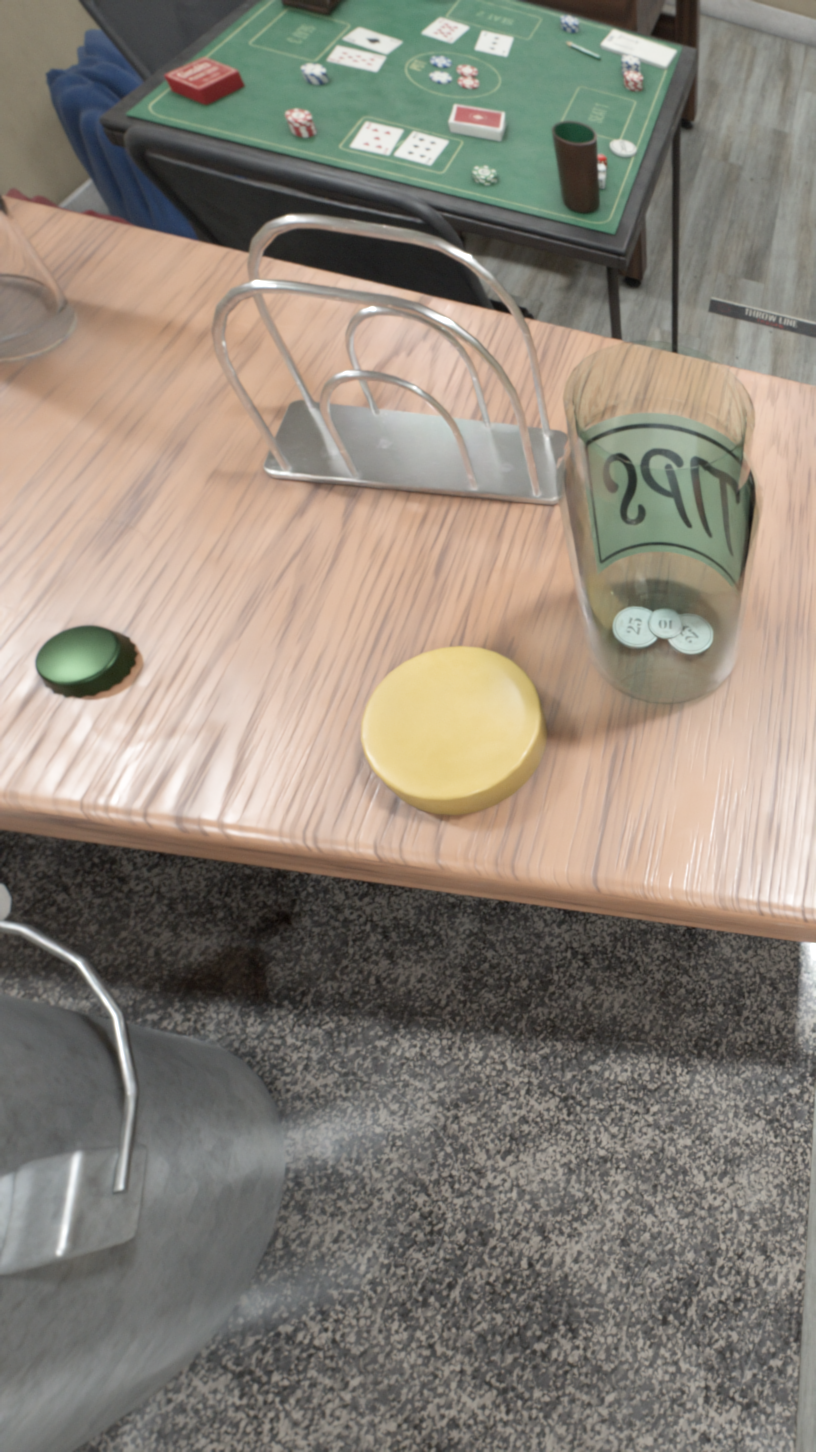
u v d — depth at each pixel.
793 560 0.358
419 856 0.257
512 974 0.388
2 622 0.269
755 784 0.295
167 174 0.904
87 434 0.315
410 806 0.264
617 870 0.267
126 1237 0.202
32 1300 0.189
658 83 1.351
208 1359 0.297
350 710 0.278
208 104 1.053
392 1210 0.331
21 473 0.300
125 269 0.367
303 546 0.309
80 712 0.258
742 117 2.893
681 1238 0.346
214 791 0.254
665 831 0.278
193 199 0.942
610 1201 0.348
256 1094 0.330
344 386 0.357
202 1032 0.349
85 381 0.329
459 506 0.335
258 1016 0.357
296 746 0.267
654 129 1.271
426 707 0.268
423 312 0.260
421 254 0.973
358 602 0.301
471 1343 0.314
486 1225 0.335
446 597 0.310
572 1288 0.329
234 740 0.264
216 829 0.249
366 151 1.072
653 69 1.375
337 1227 0.324
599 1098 0.368
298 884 0.389
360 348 0.371
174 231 1.765
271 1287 0.311
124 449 0.315
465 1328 0.316
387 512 0.325
